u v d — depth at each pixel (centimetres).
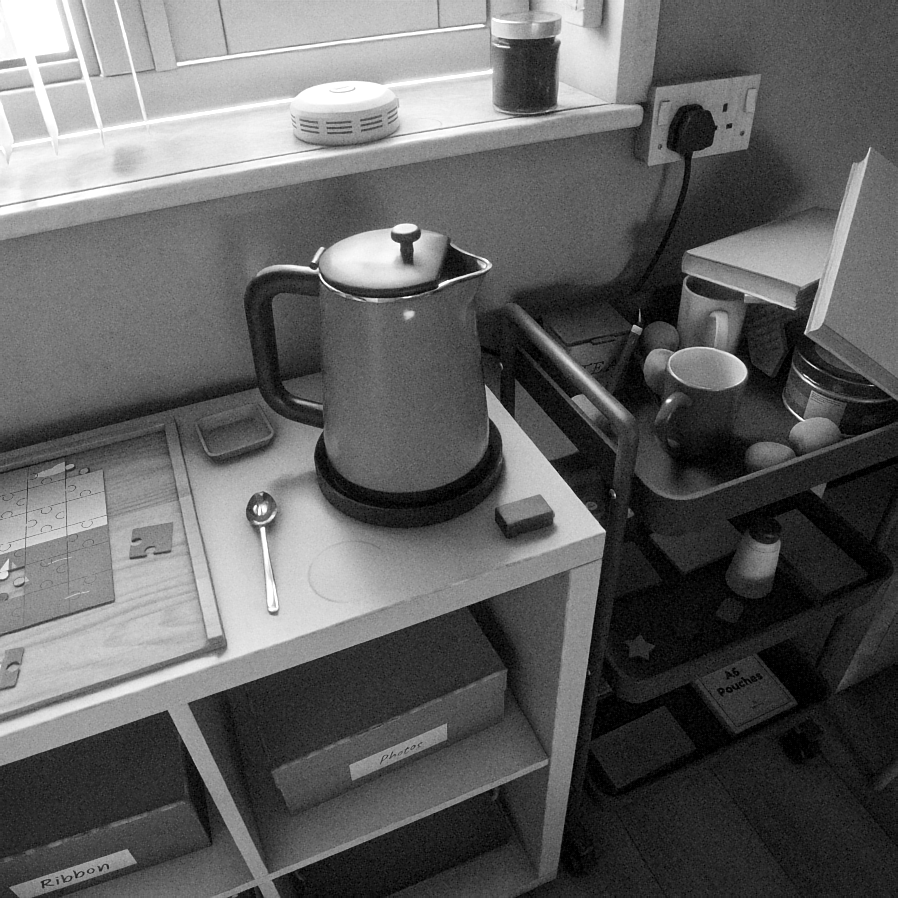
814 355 81.3
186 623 59.5
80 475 73.7
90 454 76.6
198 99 86.7
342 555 65.5
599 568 69.5
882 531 97.4
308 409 71.1
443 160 81.8
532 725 92.0
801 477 73.0
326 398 65.8
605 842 118.6
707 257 83.6
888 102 101.3
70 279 73.6
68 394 80.3
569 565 67.3
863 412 79.0
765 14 86.3
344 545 66.4
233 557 65.7
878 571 98.4
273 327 66.7
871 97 99.7
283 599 61.9
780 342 88.8
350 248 61.4
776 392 88.2
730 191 99.7
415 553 65.4
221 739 74.6
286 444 77.7
